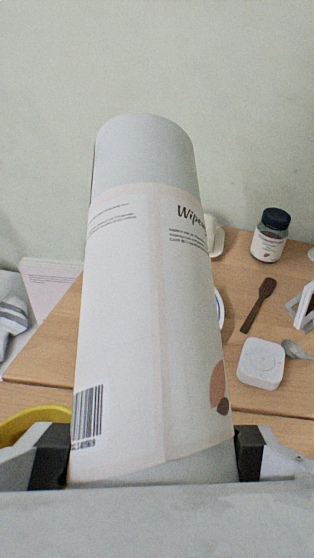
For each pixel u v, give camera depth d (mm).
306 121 589
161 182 127
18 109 585
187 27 502
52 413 258
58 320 418
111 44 518
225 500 60
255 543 52
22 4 487
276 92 559
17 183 680
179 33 507
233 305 516
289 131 601
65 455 85
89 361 92
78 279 482
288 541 53
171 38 512
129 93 564
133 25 502
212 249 603
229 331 471
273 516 58
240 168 650
